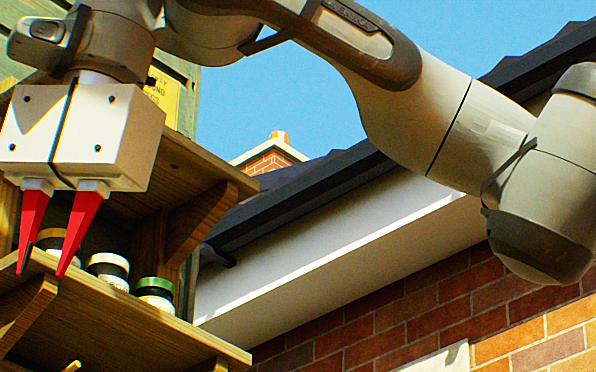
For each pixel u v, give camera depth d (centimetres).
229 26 143.7
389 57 143.1
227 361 211.9
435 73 147.2
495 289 391.1
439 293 404.1
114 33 143.0
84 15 142.6
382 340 410.7
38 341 206.4
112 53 142.4
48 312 200.2
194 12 141.3
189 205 231.3
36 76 208.1
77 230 138.3
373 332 414.5
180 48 150.0
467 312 394.1
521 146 146.4
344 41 141.7
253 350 445.3
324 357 423.3
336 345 422.2
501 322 384.6
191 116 262.3
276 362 436.0
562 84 143.4
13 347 207.6
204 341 208.4
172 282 228.9
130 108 139.2
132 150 139.6
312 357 426.6
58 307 199.2
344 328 423.1
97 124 139.4
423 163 149.0
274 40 143.6
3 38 233.8
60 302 198.2
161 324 203.6
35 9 241.8
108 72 143.1
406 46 144.2
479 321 389.9
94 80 142.5
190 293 275.9
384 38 143.6
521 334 378.4
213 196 228.2
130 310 200.4
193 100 264.4
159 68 261.6
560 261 139.6
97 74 142.8
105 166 137.6
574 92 141.8
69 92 142.1
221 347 210.6
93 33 142.7
